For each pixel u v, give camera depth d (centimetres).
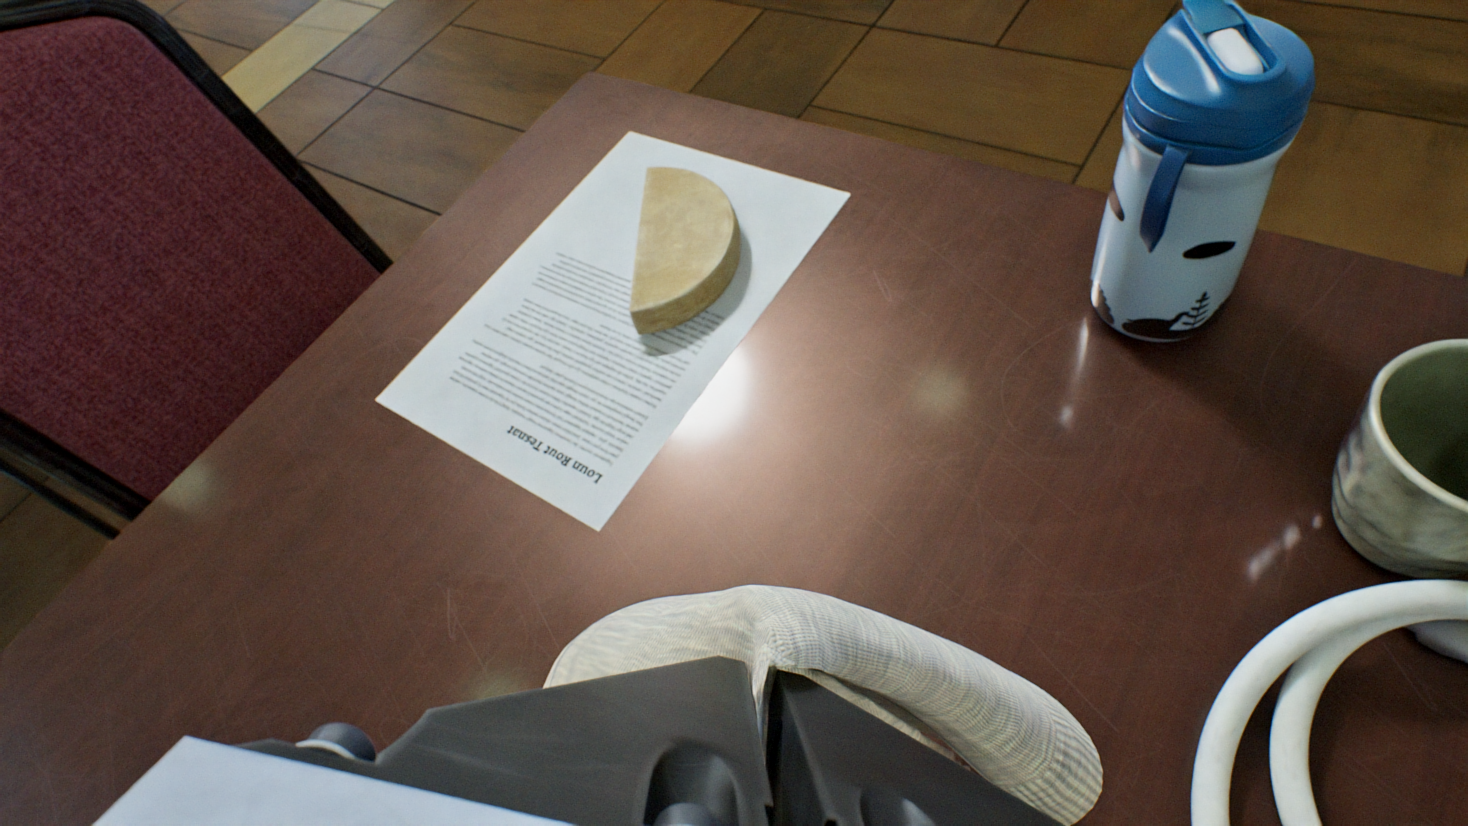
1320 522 40.0
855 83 187.2
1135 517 42.0
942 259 54.3
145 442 83.0
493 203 67.4
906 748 9.7
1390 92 153.3
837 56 194.3
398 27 246.9
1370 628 34.7
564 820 5.9
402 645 46.4
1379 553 36.9
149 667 49.0
